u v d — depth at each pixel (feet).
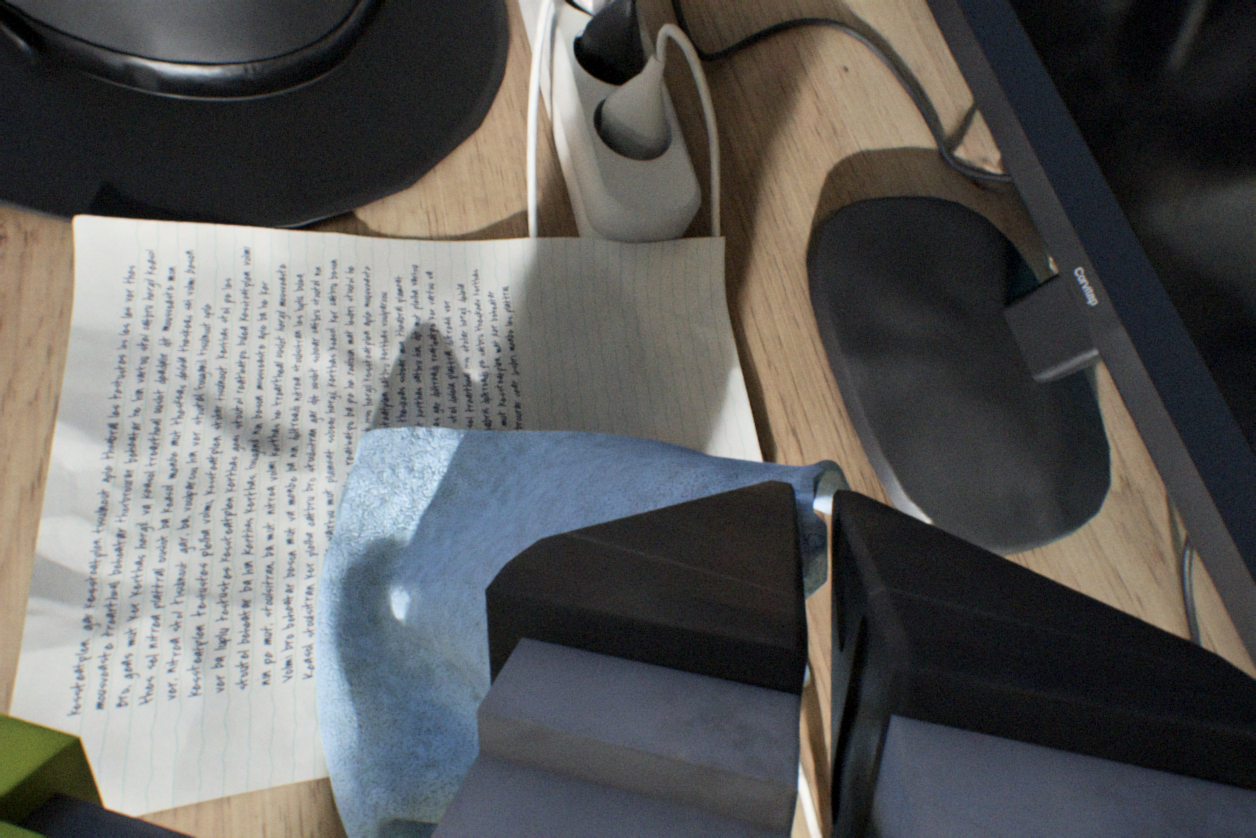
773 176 1.221
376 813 0.630
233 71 0.900
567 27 1.025
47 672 0.673
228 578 0.739
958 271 1.201
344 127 0.977
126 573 0.719
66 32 0.843
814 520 0.311
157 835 0.179
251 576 0.748
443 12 1.110
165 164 0.880
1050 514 1.073
